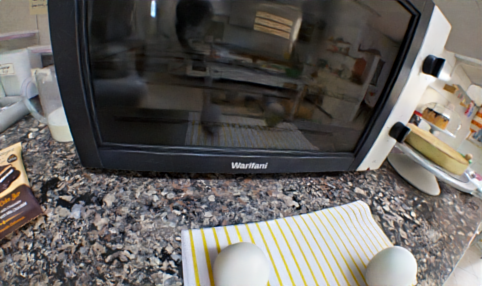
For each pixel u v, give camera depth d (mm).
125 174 204
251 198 214
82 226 133
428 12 127
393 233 185
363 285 125
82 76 121
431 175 289
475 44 356
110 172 201
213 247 150
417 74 181
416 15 133
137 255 129
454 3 260
